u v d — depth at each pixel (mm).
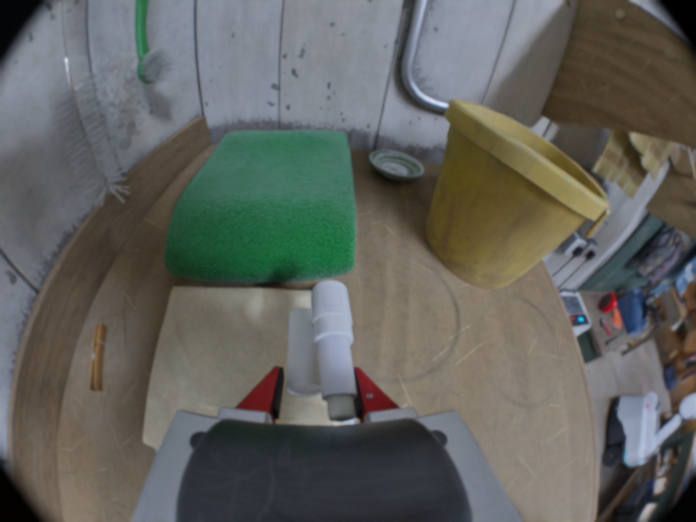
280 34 256
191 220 187
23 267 56
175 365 140
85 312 139
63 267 107
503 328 212
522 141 228
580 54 152
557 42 178
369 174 364
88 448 62
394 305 217
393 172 363
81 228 133
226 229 191
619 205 445
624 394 832
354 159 393
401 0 202
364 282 229
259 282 212
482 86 310
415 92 320
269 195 211
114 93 129
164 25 138
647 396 473
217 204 197
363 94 352
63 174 97
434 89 333
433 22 228
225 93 329
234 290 183
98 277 163
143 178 226
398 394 164
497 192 156
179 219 186
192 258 183
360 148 443
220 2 176
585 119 207
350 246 202
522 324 218
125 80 135
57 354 85
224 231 190
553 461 112
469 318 216
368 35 261
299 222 201
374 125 402
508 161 128
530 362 187
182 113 290
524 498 93
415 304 220
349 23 244
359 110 378
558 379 173
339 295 115
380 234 275
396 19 233
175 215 187
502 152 128
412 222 299
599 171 282
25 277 60
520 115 338
